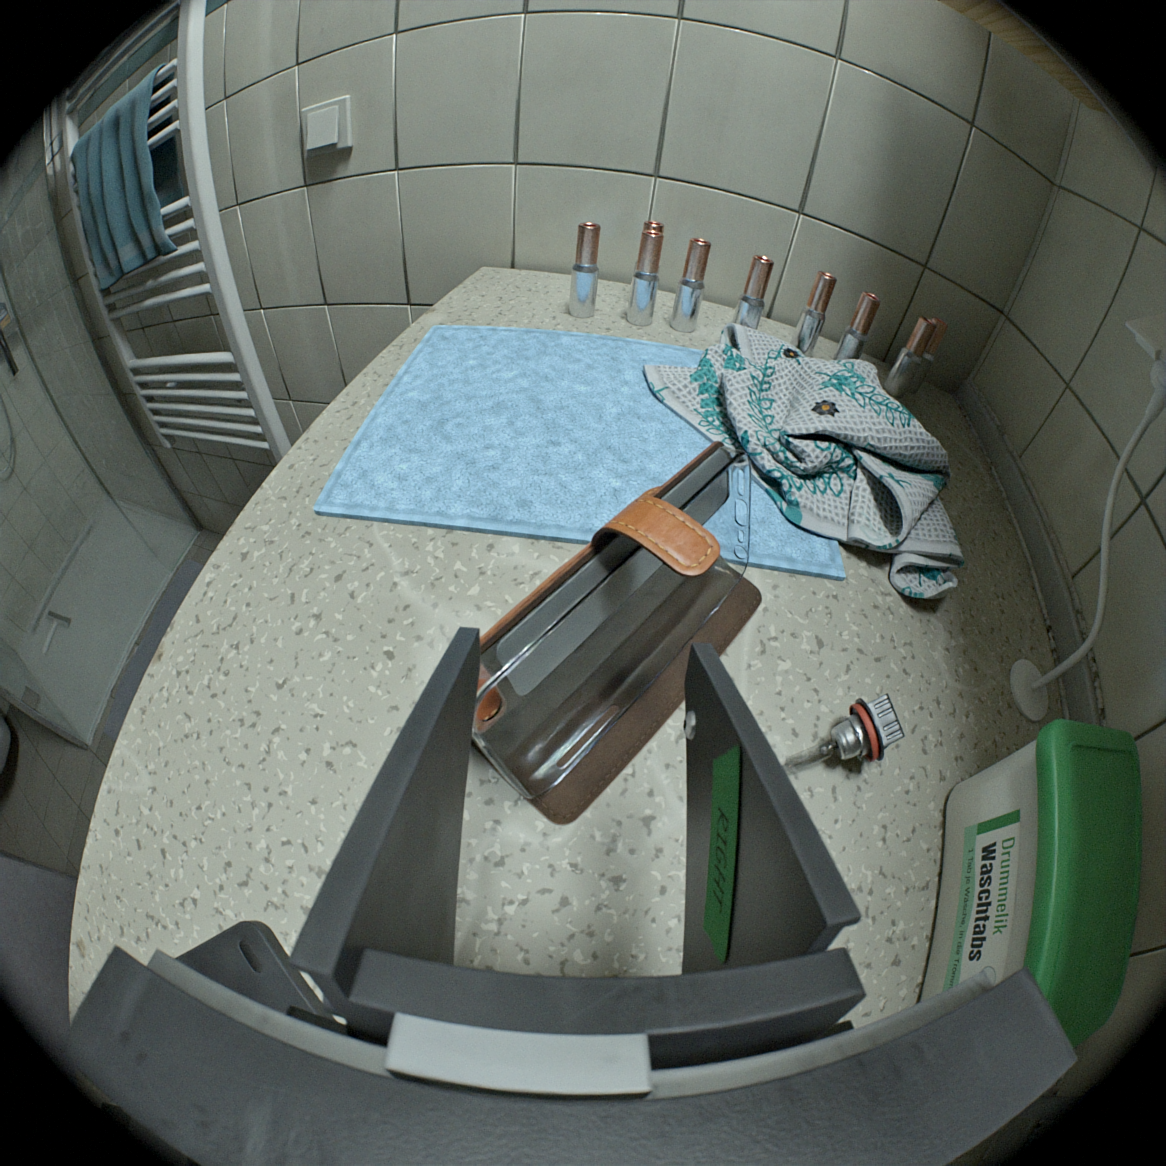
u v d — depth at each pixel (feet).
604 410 1.053
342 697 0.659
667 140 1.077
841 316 1.435
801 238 1.246
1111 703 0.575
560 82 0.940
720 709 0.264
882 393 0.901
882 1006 0.417
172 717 0.587
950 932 0.435
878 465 0.889
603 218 1.382
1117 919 0.209
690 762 0.310
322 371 2.225
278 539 0.808
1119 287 0.462
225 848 0.494
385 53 0.800
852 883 0.547
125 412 2.719
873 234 1.126
